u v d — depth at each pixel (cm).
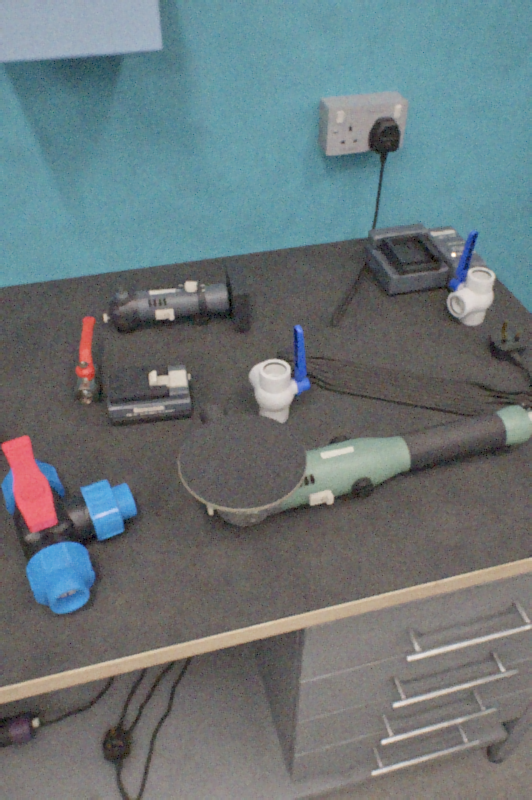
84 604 76.3
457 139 127.7
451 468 91.3
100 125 109.2
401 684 104.2
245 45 106.9
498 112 126.2
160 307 108.9
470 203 138.1
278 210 127.7
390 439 86.5
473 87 121.6
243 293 107.2
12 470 81.9
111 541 82.5
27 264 121.7
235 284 108.9
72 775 131.8
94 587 77.9
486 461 92.3
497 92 123.5
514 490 88.6
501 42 117.5
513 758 149.7
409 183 131.2
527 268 153.9
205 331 112.7
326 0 105.7
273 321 114.9
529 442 94.9
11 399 100.5
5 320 114.6
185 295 109.6
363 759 122.9
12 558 80.6
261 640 126.4
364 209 132.4
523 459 92.6
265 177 122.6
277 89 112.8
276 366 94.4
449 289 120.6
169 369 98.6
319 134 119.2
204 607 76.1
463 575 79.9
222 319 115.2
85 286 122.1
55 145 109.4
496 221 142.8
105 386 102.7
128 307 107.9
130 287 121.9
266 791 130.0
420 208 135.7
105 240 122.5
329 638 87.7
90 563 74.8
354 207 131.6
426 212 136.7
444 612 91.5
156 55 104.5
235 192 123.0
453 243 122.4
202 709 141.1
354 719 108.7
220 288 110.5
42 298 119.3
